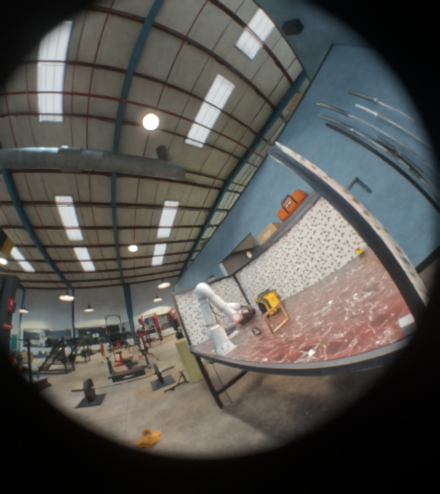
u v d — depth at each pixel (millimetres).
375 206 836
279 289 1471
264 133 5205
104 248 6865
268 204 2247
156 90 2962
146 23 1115
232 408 561
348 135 848
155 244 8520
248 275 1943
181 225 8713
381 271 310
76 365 2270
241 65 2834
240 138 5529
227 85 3434
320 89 1131
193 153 5472
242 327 1192
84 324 6265
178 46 2012
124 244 7432
